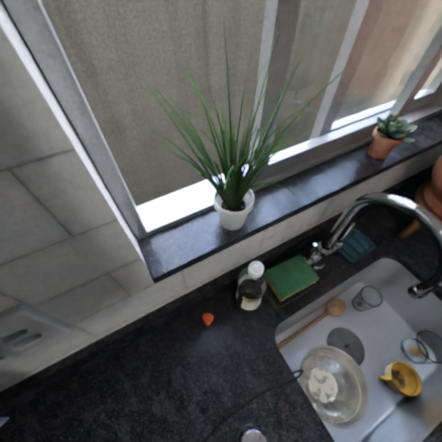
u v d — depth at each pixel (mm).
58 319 360
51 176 202
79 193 227
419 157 684
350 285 830
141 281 405
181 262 383
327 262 681
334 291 730
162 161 1717
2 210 202
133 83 1260
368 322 762
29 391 454
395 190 747
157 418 473
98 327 447
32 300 302
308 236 641
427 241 725
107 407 483
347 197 624
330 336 733
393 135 486
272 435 459
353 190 608
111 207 267
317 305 757
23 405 484
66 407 483
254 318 588
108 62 1141
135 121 1411
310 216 589
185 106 1501
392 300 777
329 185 490
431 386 626
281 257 655
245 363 530
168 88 1369
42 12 169
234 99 1644
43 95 163
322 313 778
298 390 501
